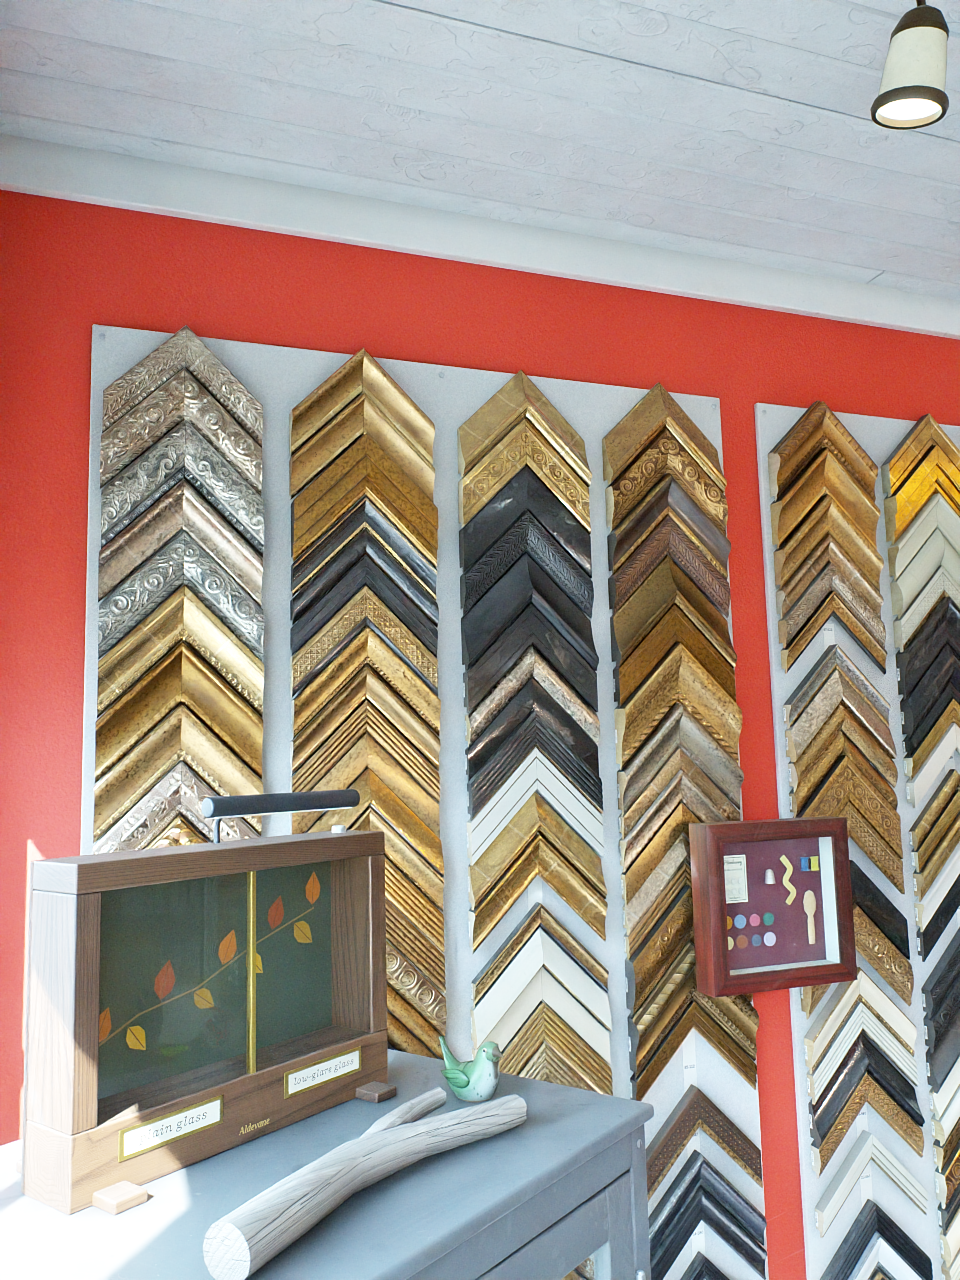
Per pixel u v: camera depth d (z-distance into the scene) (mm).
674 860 1622
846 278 1904
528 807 1549
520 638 1568
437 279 1634
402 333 1601
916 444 1900
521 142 1459
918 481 1876
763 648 1765
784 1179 1653
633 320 1755
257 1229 657
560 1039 1513
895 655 1848
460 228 1639
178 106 1362
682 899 1604
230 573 1432
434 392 1594
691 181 1569
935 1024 1750
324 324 1557
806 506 1798
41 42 1234
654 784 1625
